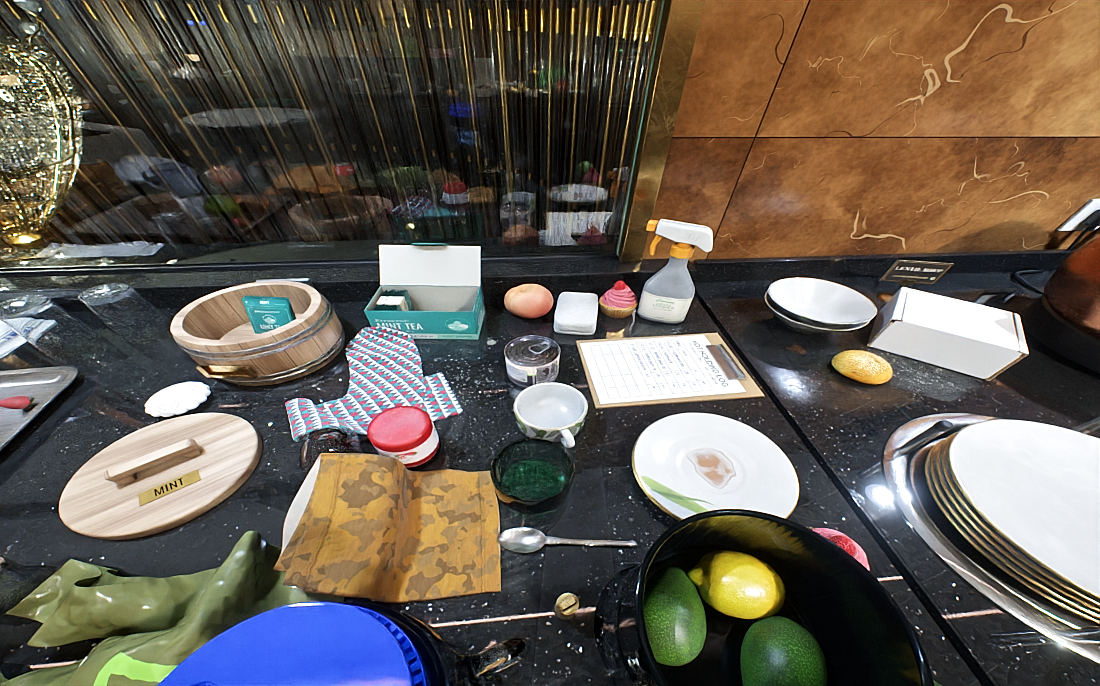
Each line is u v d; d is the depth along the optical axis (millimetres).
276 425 537
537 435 498
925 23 558
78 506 429
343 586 339
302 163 4159
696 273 837
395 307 658
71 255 791
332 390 589
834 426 553
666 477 467
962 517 437
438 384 598
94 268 750
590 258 818
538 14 2014
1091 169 767
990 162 736
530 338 612
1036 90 643
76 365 621
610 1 1445
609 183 1681
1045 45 593
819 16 541
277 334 542
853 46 572
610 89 1537
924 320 636
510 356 577
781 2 525
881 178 741
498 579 390
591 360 645
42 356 636
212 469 466
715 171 701
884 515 453
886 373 606
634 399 579
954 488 443
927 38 572
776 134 660
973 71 612
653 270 786
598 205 1913
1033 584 393
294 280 713
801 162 702
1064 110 672
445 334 679
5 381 582
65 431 523
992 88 634
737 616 346
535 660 344
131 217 3095
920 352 655
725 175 709
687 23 514
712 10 525
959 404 590
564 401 558
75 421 536
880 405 586
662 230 610
